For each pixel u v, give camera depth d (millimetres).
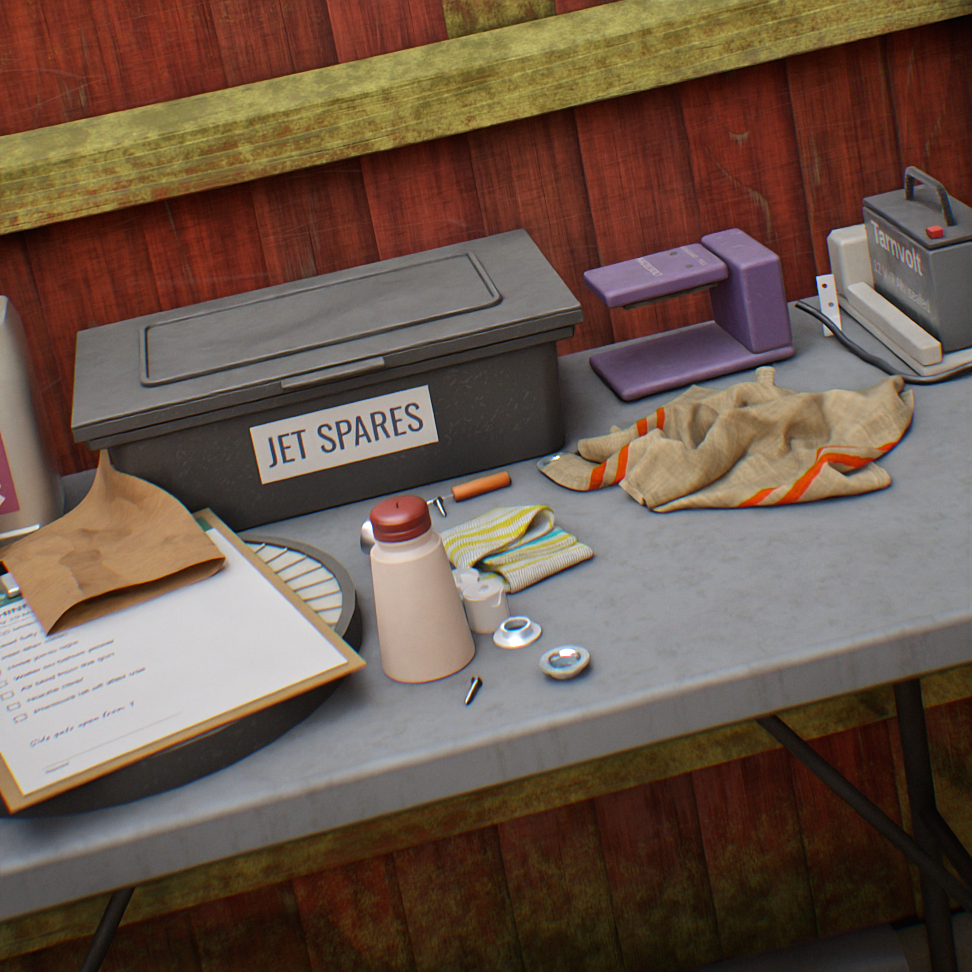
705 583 1386
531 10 1907
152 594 1460
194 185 1836
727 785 2116
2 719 1329
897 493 1462
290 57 1878
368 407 1595
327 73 1870
